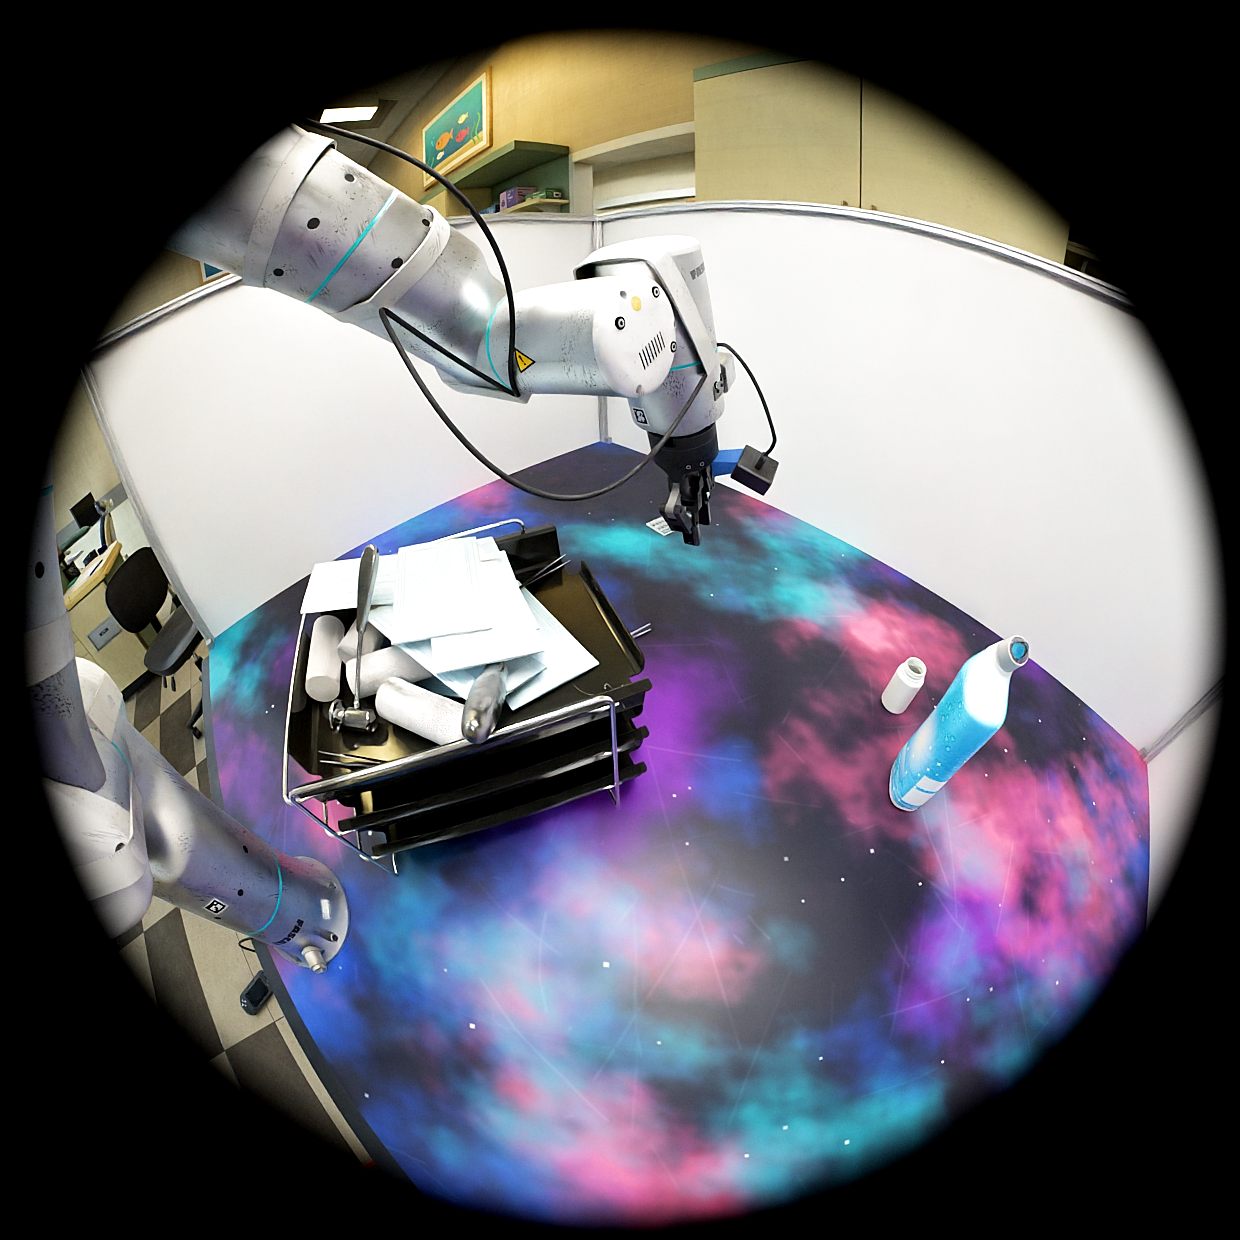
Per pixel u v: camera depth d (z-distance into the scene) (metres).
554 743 0.463
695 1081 0.260
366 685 0.387
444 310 0.231
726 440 1.022
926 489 0.704
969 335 0.459
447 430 0.964
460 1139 0.186
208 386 0.462
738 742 0.571
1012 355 0.414
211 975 0.606
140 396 0.341
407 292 0.201
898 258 0.461
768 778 0.529
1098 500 0.399
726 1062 0.274
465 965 0.357
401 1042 0.269
